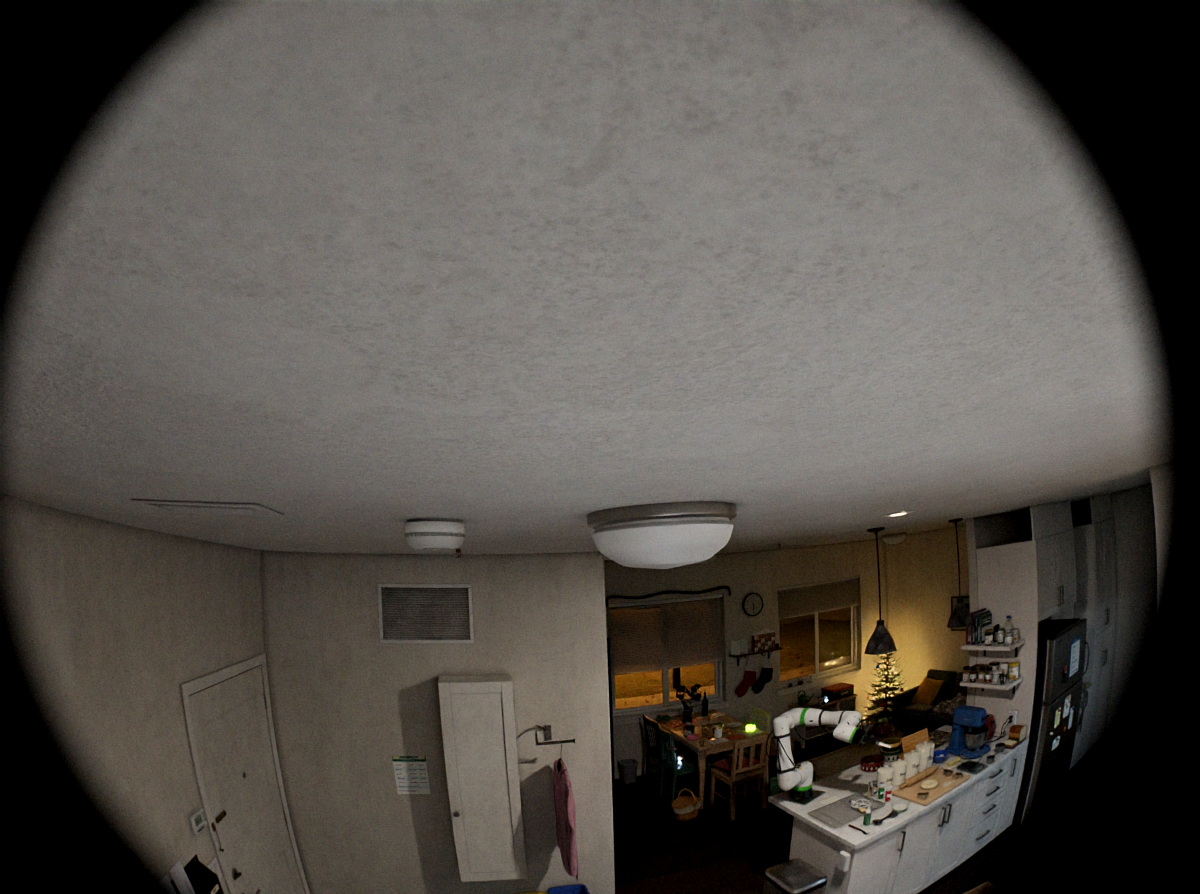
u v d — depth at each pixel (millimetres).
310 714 2591
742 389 344
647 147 131
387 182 137
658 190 151
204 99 85
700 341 267
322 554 2817
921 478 836
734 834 3815
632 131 124
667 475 660
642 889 3065
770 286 210
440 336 249
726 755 5046
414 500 792
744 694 6093
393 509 895
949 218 146
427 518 1040
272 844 1993
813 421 429
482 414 378
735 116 116
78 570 1000
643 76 104
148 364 231
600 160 137
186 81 77
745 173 140
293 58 83
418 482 640
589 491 763
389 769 2624
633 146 131
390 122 113
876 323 239
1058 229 132
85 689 916
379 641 2789
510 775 2576
